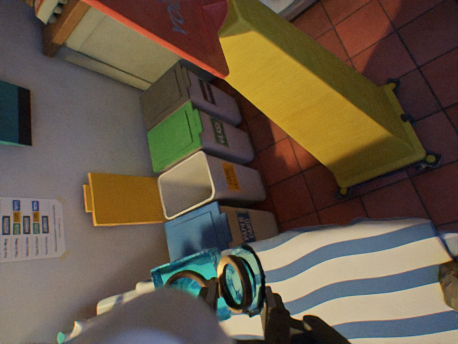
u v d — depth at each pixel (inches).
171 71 55.72
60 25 47.59
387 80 46.04
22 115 41.47
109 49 54.88
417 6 48.22
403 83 48.08
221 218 44.62
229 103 65.35
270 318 6.89
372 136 33.50
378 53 51.00
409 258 15.70
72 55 53.66
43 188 42.02
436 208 43.48
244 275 7.91
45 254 38.71
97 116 54.66
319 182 54.71
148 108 58.74
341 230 17.97
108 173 51.39
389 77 49.47
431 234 15.14
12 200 38.39
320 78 22.74
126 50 56.08
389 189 47.51
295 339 6.88
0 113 39.16
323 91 24.15
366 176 44.36
